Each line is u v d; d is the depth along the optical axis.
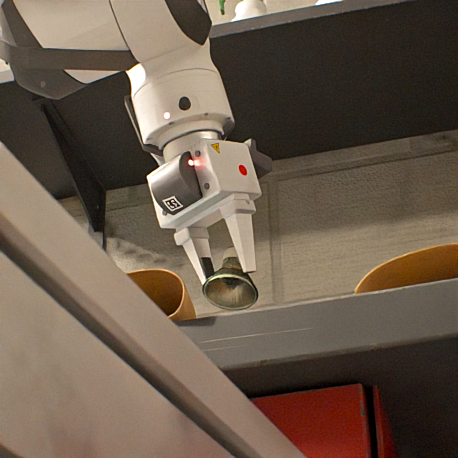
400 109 1.349
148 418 0.213
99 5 0.870
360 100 1.333
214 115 0.942
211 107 0.937
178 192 0.913
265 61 1.269
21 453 0.164
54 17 0.875
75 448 0.181
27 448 0.166
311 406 0.610
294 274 1.335
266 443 0.274
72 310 0.198
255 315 0.618
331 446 0.593
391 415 0.669
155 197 0.928
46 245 0.185
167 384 0.226
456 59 1.269
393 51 1.256
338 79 1.299
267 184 1.423
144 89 0.949
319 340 0.598
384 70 1.285
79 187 1.405
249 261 0.913
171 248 1.408
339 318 0.602
